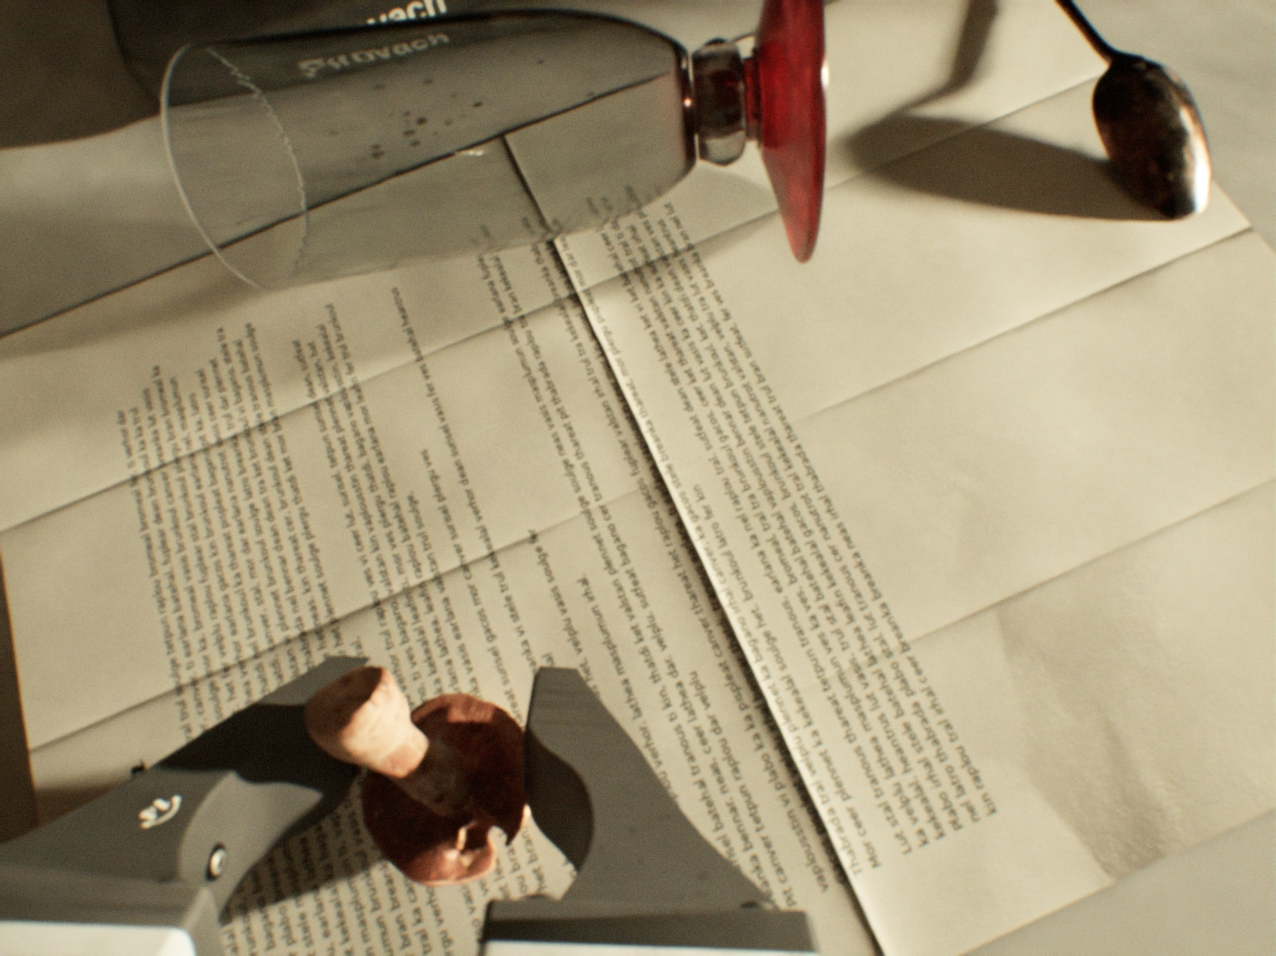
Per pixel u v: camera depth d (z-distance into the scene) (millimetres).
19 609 191
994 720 164
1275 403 179
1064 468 179
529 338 202
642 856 113
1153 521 174
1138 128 194
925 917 153
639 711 170
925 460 182
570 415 194
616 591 179
